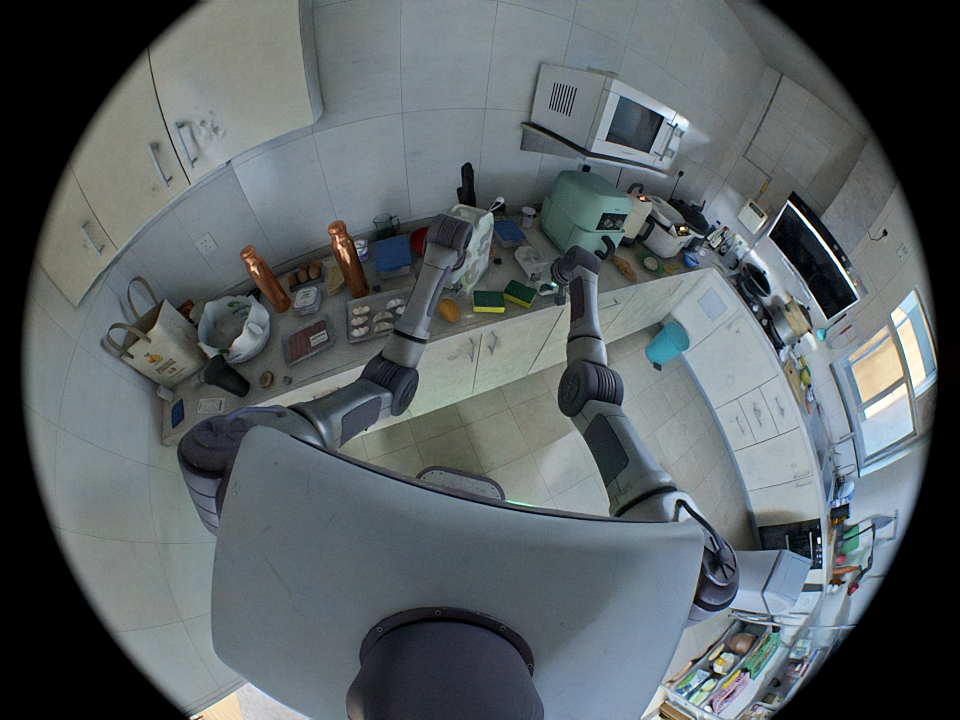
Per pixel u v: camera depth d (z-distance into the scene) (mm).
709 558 119
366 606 74
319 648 56
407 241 904
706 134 814
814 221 460
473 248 701
